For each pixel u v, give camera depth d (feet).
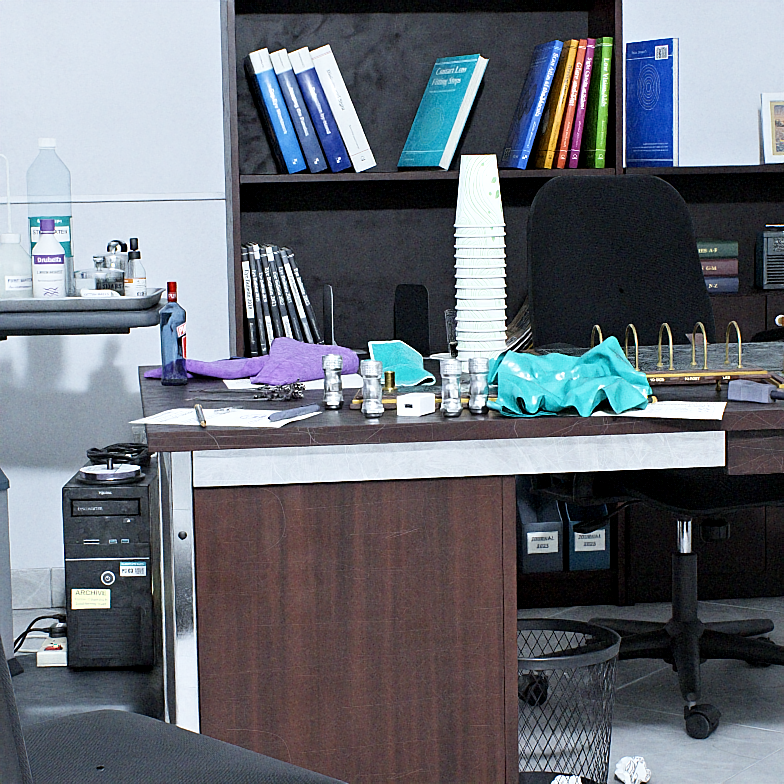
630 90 16.029
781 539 15.884
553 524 15.735
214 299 16.098
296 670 8.440
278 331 15.300
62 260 12.485
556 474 13.065
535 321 13.186
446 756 8.573
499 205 10.117
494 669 8.560
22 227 15.825
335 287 16.118
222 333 16.138
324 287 15.829
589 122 15.707
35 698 12.487
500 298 10.155
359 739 8.511
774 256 15.976
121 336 16.028
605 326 13.446
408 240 16.158
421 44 15.998
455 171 15.276
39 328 12.350
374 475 8.360
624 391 8.432
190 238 16.018
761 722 12.545
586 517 16.583
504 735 8.599
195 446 8.160
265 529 8.355
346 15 15.890
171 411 8.763
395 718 8.523
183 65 15.860
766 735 12.269
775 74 16.536
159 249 15.993
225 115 15.535
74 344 15.983
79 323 12.330
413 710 8.530
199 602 8.350
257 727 8.444
